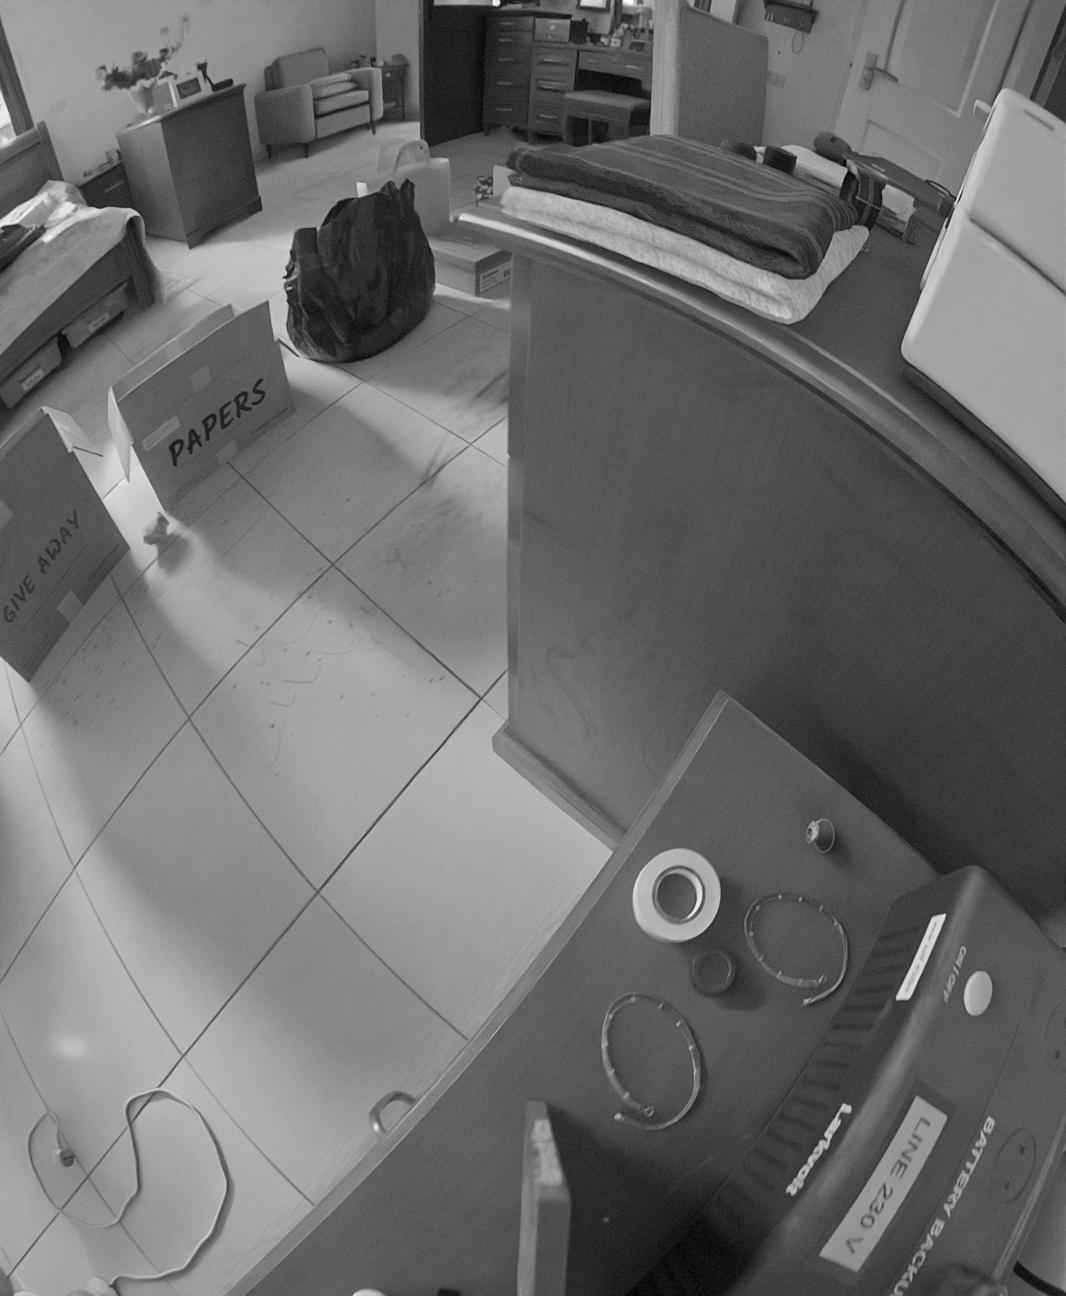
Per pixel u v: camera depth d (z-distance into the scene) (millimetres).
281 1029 651
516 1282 173
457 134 2776
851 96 1138
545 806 863
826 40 1507
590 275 253
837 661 324
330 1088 619
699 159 251
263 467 1157
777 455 264
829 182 346
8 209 1404
